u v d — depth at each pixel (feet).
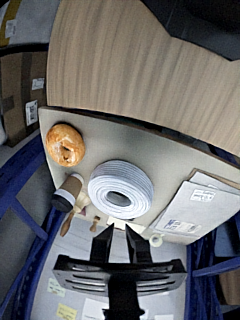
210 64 0.375
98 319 1.079
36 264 1.160
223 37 0.251
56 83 0.468
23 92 0.792
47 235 1.387
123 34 0.315
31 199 1.958
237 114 0.507
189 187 1.014
